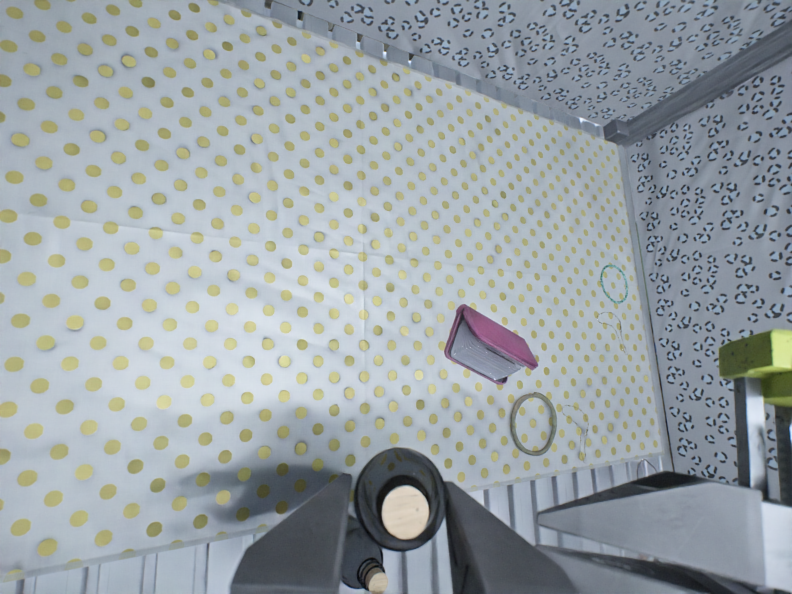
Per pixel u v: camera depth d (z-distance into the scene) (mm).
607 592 123
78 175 332
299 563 102
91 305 320
